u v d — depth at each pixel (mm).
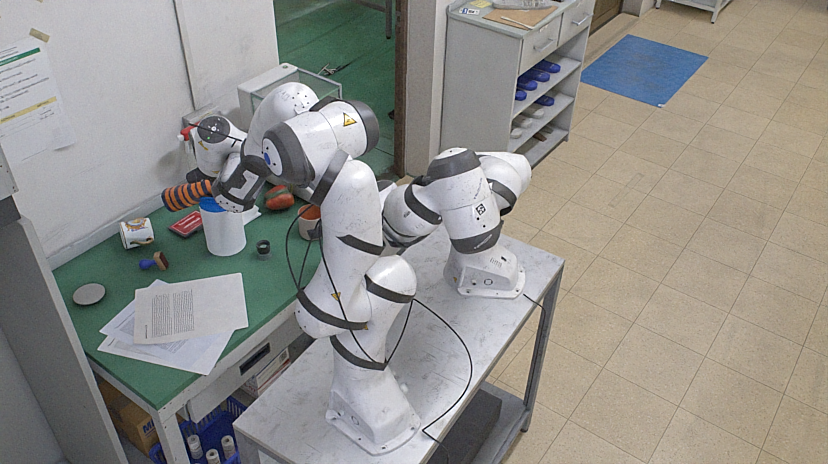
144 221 2029
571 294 3071
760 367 2785
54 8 1711
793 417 2606
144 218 2047
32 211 1877
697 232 3428
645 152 3967
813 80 4709
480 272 1871
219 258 2023
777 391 2696
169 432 1712
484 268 1865
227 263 2008
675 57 4912
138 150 2081
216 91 2238
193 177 1724
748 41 5160
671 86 4579
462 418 2259
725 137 4116
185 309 1863
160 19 1966
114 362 1723
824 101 4488
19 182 1815
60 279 1939
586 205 3570
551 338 2871
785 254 3320
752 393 2685
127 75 1950
